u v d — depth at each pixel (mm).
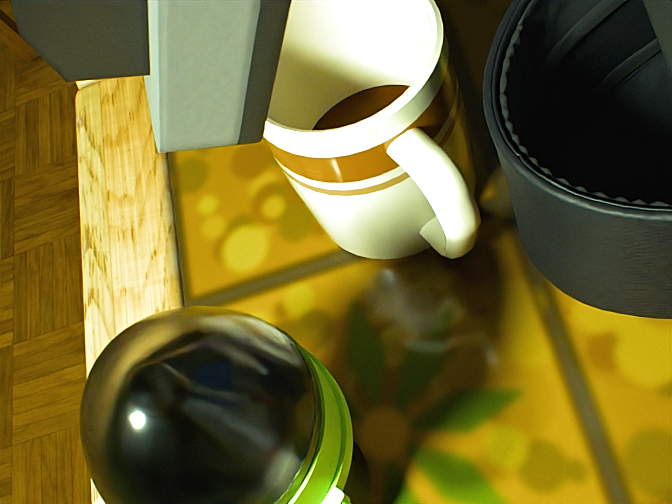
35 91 1524
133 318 402
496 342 345
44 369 1231
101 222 436
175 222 424
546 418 325
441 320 357
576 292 297
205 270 404
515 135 258
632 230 238
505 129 282
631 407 318
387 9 338
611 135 347
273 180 418
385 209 334
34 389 1219
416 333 358
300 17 341
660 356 324
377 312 368
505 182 379
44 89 1519
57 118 1474
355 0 339
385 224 345
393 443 338
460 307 357
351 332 367
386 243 359
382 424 343
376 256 372
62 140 1444
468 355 346
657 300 279
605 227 242
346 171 311
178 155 444
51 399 1203
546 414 326
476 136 396
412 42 349
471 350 347
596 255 262
